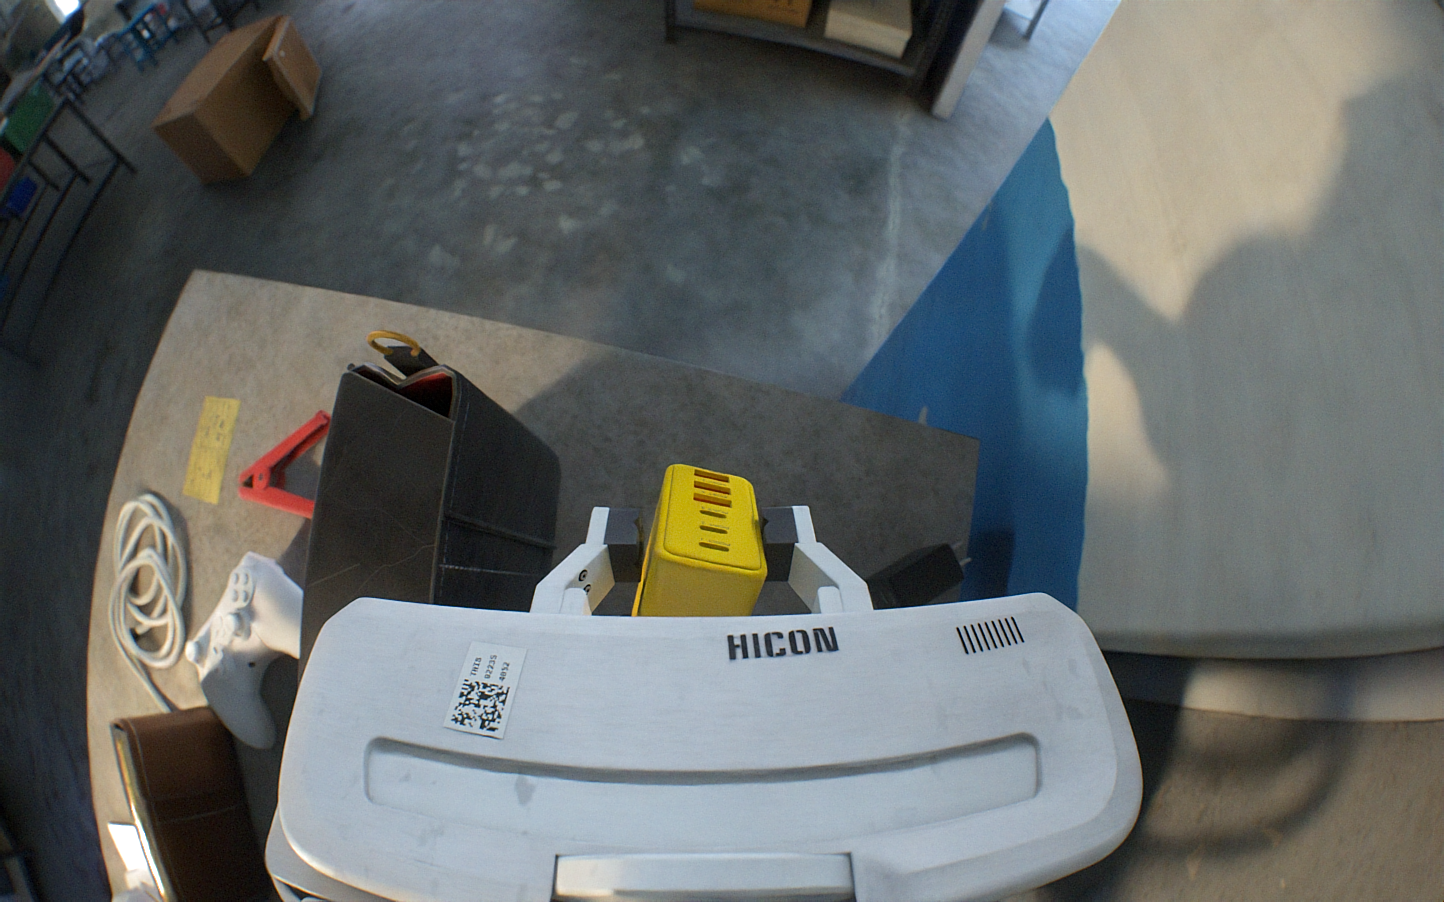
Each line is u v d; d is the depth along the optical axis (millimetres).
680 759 92
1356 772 93
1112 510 264
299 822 70
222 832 235
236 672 279
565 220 1364
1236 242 173
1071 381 339
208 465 363
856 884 70
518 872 71
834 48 1466
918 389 703
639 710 101
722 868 65
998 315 489
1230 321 181
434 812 81
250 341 397
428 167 1423
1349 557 91
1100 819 64
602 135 1455
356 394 204
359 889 70
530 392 389
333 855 67
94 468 1119
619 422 384
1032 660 104
